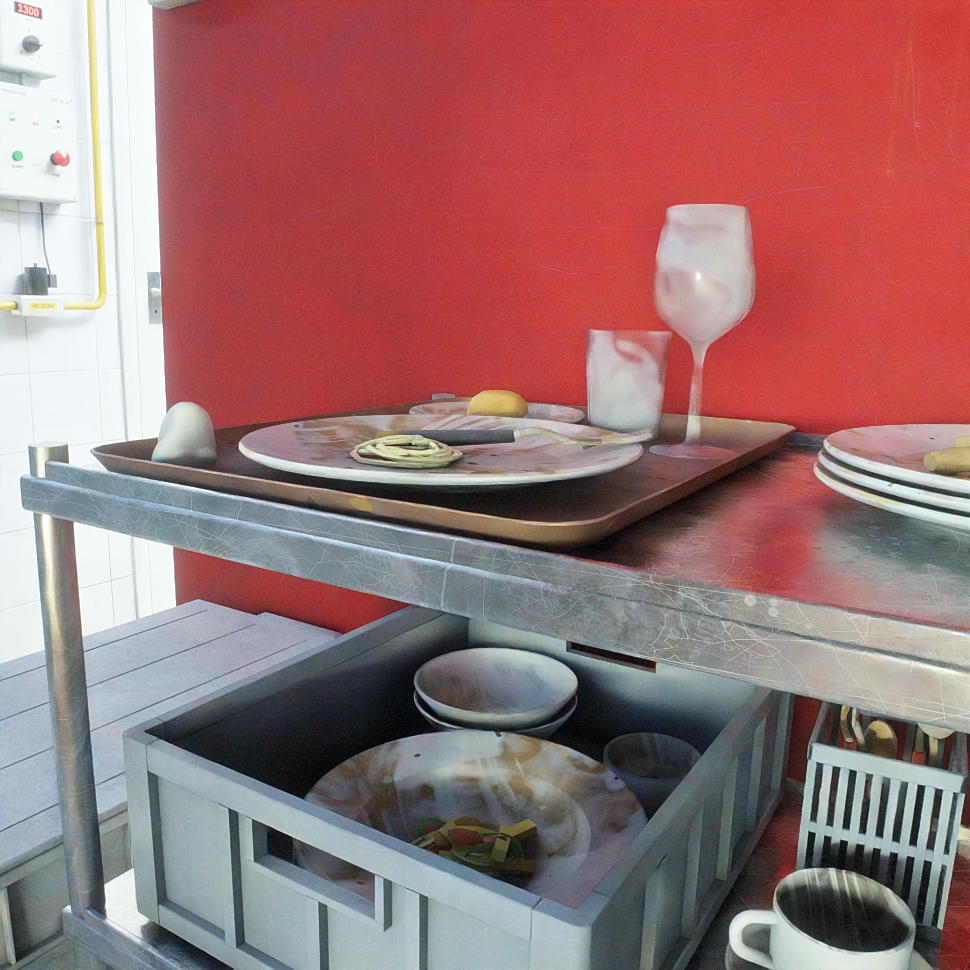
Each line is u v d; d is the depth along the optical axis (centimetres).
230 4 118.2
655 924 52.1
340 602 124.2
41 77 214.7
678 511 51.7
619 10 90.4
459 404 88.0
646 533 46.4
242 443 56.3
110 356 245.0
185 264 130.4
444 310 107.5
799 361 86.5
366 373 115.4
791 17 81.8
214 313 128.7
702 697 83.7
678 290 91.8
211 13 120.2
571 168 95.9
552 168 97.1
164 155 129.3
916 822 65.4
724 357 90.4
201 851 59.3
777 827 77.7
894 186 79.6
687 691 84.4
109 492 53.2
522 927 44.5
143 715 96.2
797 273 85.3
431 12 102.0
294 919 55.2
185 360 133.6
